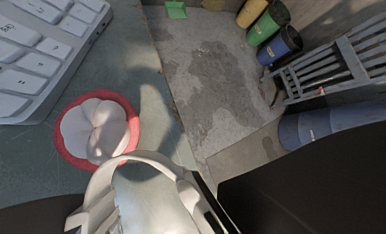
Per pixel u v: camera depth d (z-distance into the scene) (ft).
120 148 0.226
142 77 0.385
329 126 2.718
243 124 3.727
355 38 2.232
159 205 0.332
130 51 0.384
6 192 0.236
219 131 3.384
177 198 0.354
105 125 0.206
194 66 3.491
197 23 3.905
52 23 0.289
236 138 3.543
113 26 0.375
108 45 0.359
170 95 0.408
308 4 3.345
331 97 3.479
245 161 3.500
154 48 0.419
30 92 0.244
